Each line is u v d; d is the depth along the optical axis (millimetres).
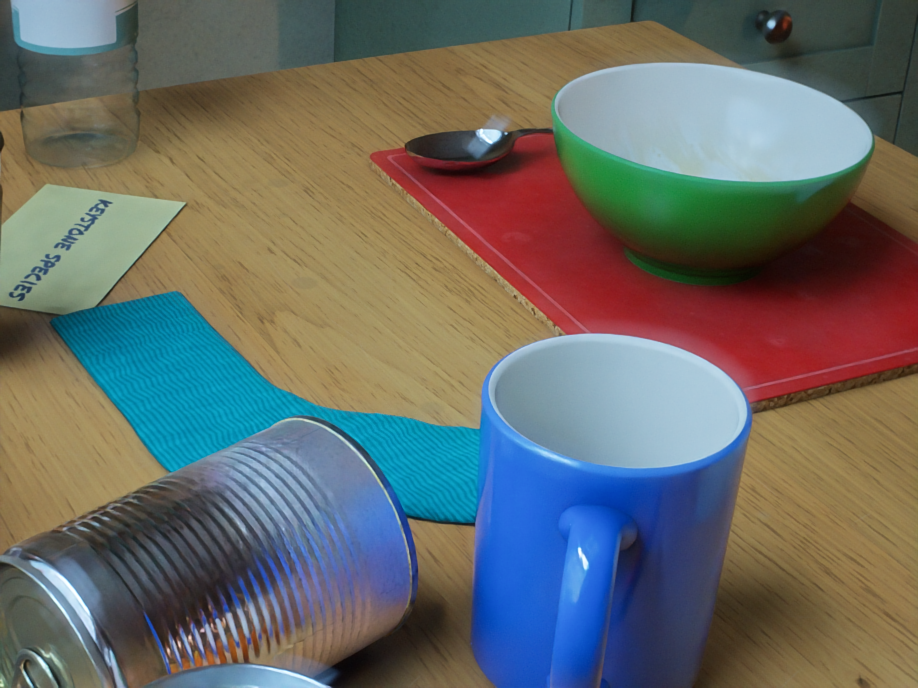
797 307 732
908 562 578
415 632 530
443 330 707
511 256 760
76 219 782
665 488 447
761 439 644
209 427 624
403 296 733
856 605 555
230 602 443
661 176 681
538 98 960
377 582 478
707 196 680
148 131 885
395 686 507
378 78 975
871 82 1698
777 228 696
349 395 656
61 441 615
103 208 794
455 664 517
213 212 799
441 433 630
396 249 774
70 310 703
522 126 920
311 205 812
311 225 792
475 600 504
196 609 436
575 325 705
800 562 575
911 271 771
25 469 598
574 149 711
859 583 566
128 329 687
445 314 720
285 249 767
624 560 458
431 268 758
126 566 433
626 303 725
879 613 551
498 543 477
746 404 476
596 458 529
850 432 653
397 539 482
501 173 844
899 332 717
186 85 949
